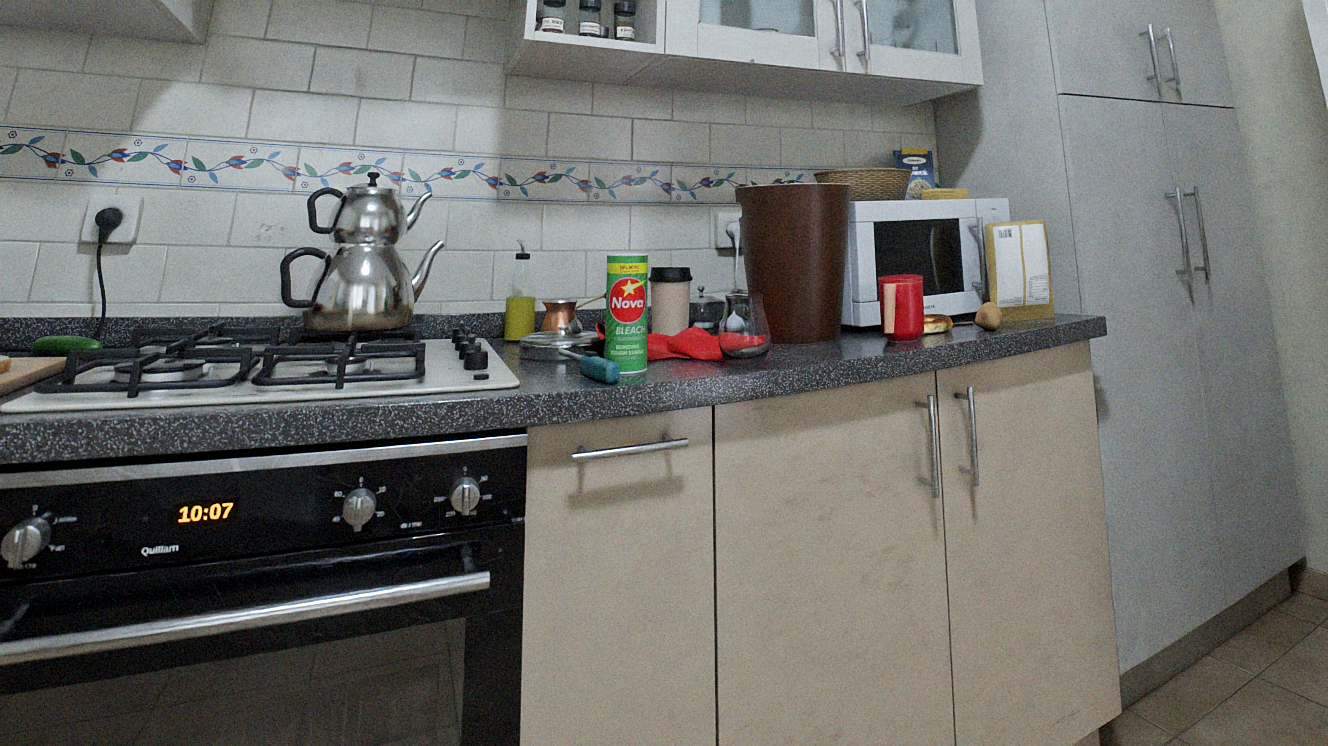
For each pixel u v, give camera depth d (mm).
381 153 1393
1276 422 1801
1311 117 1939
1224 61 2168
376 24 1459
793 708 932
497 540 799
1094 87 1792
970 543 1154
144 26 1157
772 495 1019
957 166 2019
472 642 750
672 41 1437
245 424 714
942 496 1159
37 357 860
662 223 1644
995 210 1654
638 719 837
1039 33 1813
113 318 1080
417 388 855
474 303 1396
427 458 791
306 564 699
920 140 2091
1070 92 1738
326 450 748
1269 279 1974
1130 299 1639
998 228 1495
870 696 989
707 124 1775
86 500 624
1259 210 2036
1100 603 1248
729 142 1790
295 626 676
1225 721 1282
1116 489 1449
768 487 1020
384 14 1473
